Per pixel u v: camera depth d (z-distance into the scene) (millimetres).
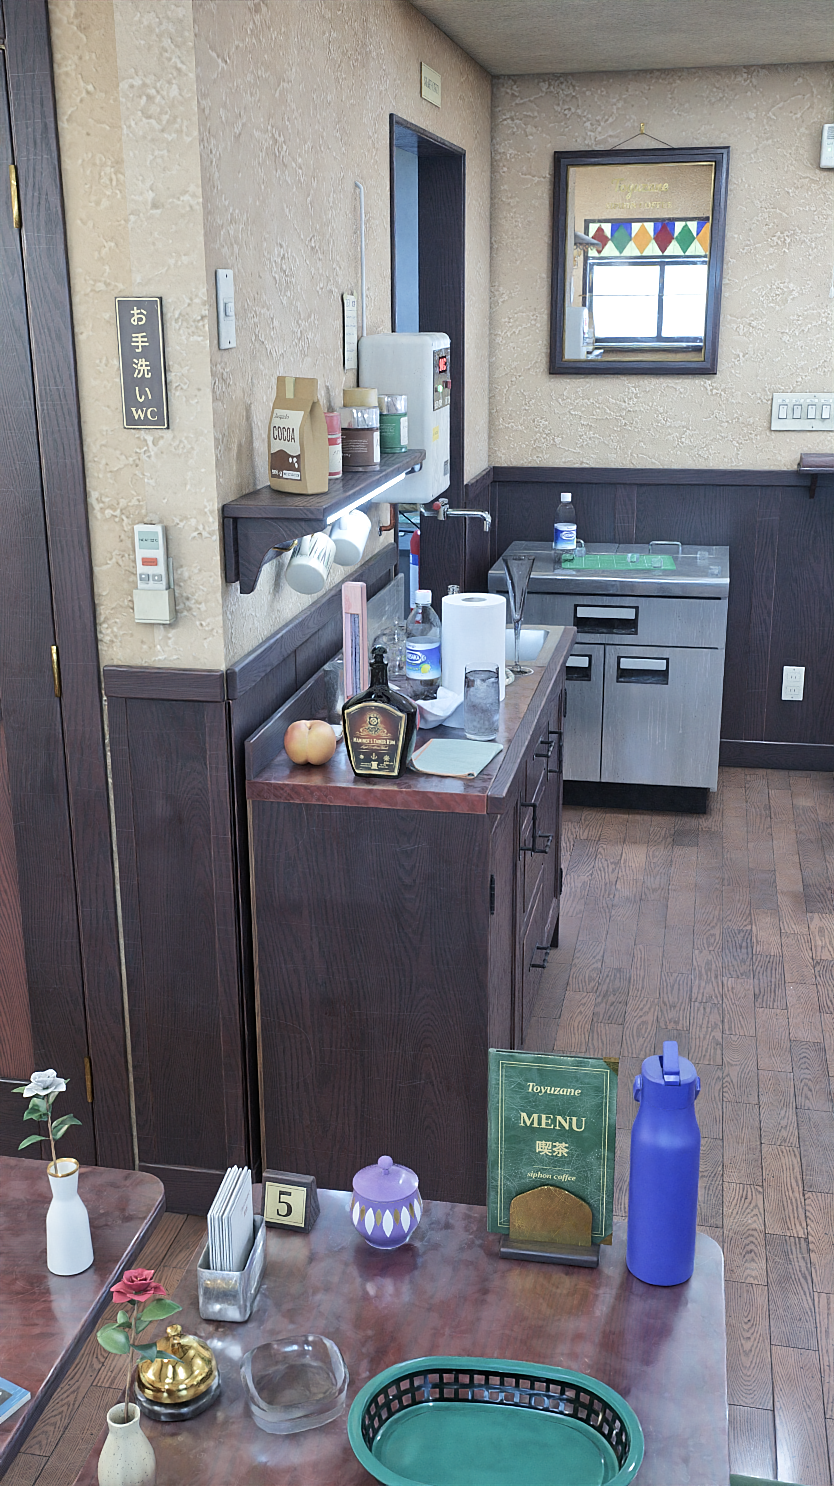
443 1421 1394
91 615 2466
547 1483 1322
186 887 2589
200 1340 1452
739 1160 2947
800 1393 2337
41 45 2211
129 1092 2742
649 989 3657
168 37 2183
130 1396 1441
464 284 4469
